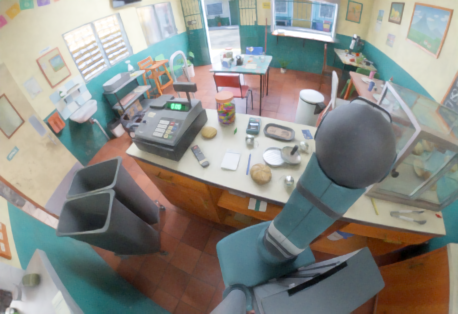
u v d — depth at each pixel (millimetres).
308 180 191
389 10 1282
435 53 664
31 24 850
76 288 553
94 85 2132
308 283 441
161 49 3271
